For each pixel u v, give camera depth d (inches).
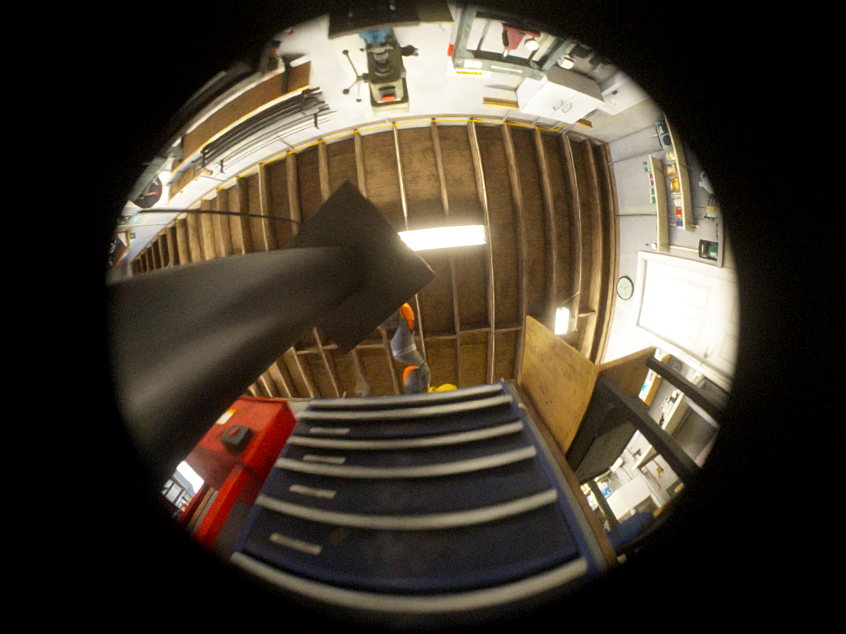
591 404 25.06
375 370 105.77
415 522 10.44
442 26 11.50
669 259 46.61
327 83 32.21
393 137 69.97
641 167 45.48
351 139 69.20
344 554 8.29
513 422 19.25
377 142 70.51
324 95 37.18
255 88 21.35
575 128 55.09
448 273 90.73
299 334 8.46
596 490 30.59
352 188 16.98
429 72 34.50
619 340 84.93
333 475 15.47
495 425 19.23
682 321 44.70
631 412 16.14
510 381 54.48
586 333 100.66
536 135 64.38
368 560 8.04
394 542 9.57
